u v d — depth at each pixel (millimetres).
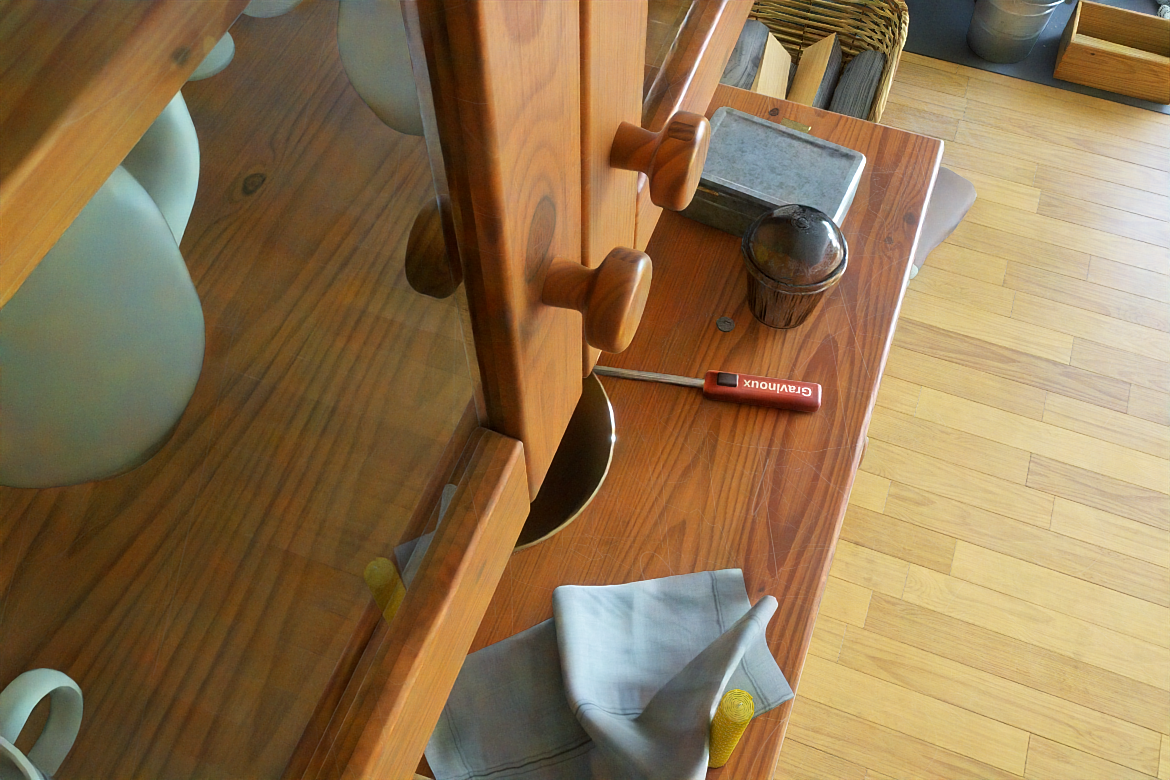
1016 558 1728
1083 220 2094
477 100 234
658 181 351
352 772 313
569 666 734
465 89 232
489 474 364
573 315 384
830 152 959
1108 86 2265
